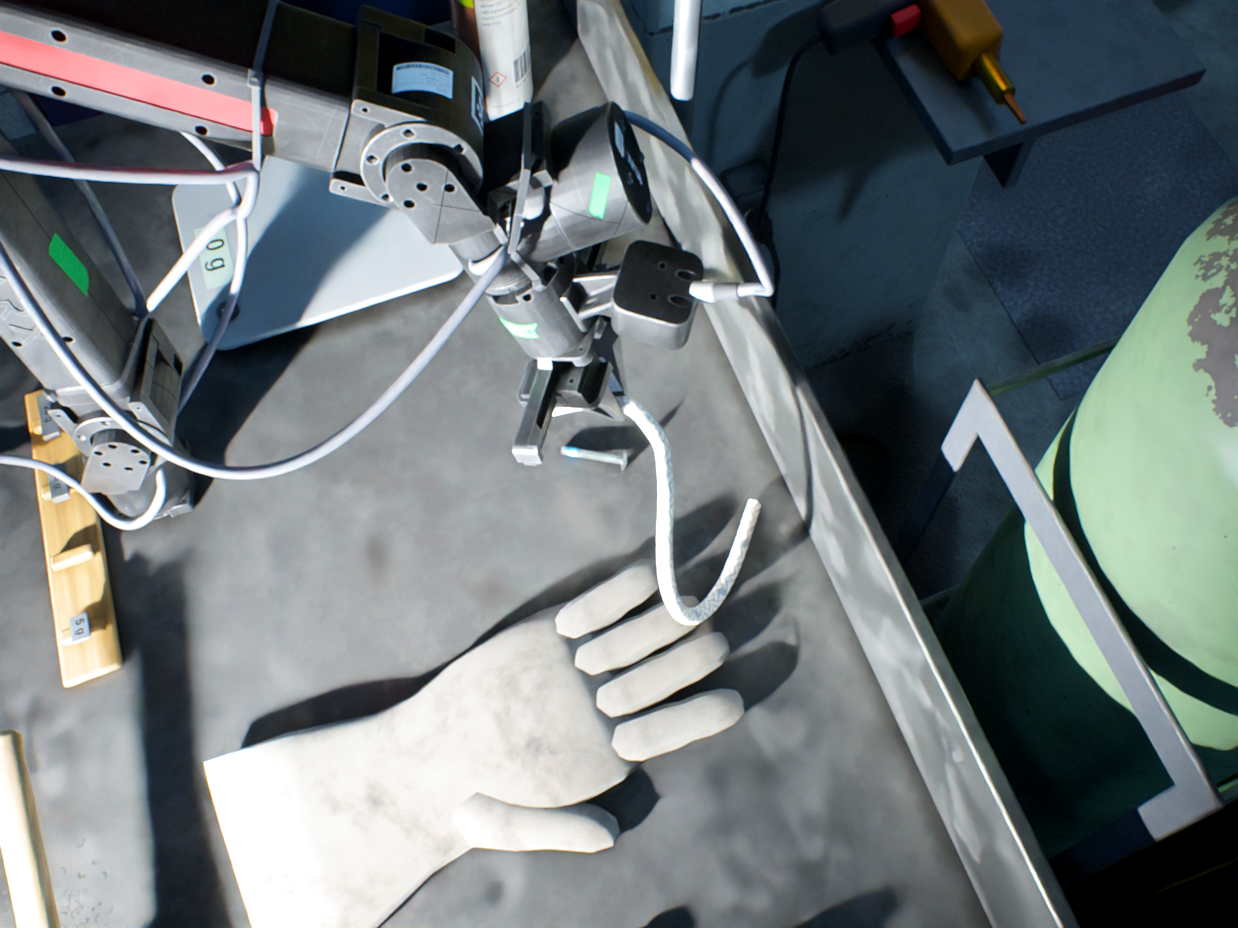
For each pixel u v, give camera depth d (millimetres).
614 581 774
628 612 784
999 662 780
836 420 1872
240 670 755
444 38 542
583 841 702
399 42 528
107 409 517
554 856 707
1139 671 600
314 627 770
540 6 1057
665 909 695
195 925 682
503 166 562
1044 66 1159
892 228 1649
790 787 732
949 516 1798
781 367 770
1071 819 838
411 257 895
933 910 701
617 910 694
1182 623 585
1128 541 593
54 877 691
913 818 726
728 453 845
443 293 902
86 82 480
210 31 483
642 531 812
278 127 508
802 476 793
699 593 792
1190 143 2175
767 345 785
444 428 846
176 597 777
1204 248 545
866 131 1438
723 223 817
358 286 880
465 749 719
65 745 728
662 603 775
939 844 719
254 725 738
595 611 762
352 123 514
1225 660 582
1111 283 2012
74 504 800
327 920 674
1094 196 2105
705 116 1294
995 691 797
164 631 765
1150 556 581
